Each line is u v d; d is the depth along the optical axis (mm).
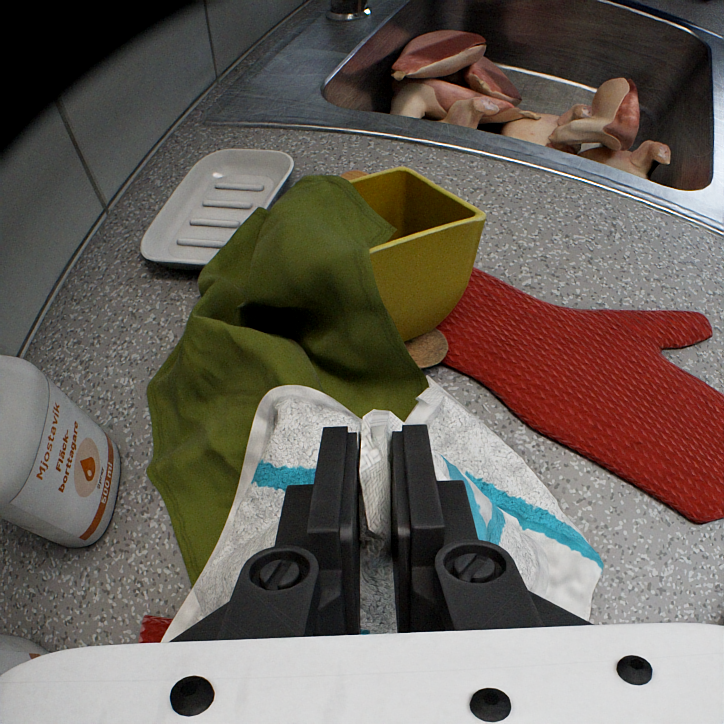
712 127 452
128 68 245
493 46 593
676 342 389
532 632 60
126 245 335
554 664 57
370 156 379
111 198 335
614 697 55
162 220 324
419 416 316
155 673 50
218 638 74
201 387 303
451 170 388
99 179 304
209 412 316
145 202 342
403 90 512
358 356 298
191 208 342
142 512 319
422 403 313
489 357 360
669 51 543
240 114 364
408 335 331
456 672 55
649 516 373
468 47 481
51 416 222
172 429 325
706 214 422
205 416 317
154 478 312
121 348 327
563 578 335
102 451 286
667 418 376
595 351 374
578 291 388
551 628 61
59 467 238
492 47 596
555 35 558
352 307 264
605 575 363
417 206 305
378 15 410
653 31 515
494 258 381
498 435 363
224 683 51
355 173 337
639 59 572
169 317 336
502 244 384
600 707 54
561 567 336
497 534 224
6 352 294
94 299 327
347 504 98
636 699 55
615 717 53
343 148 376
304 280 254
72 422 246
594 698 55
